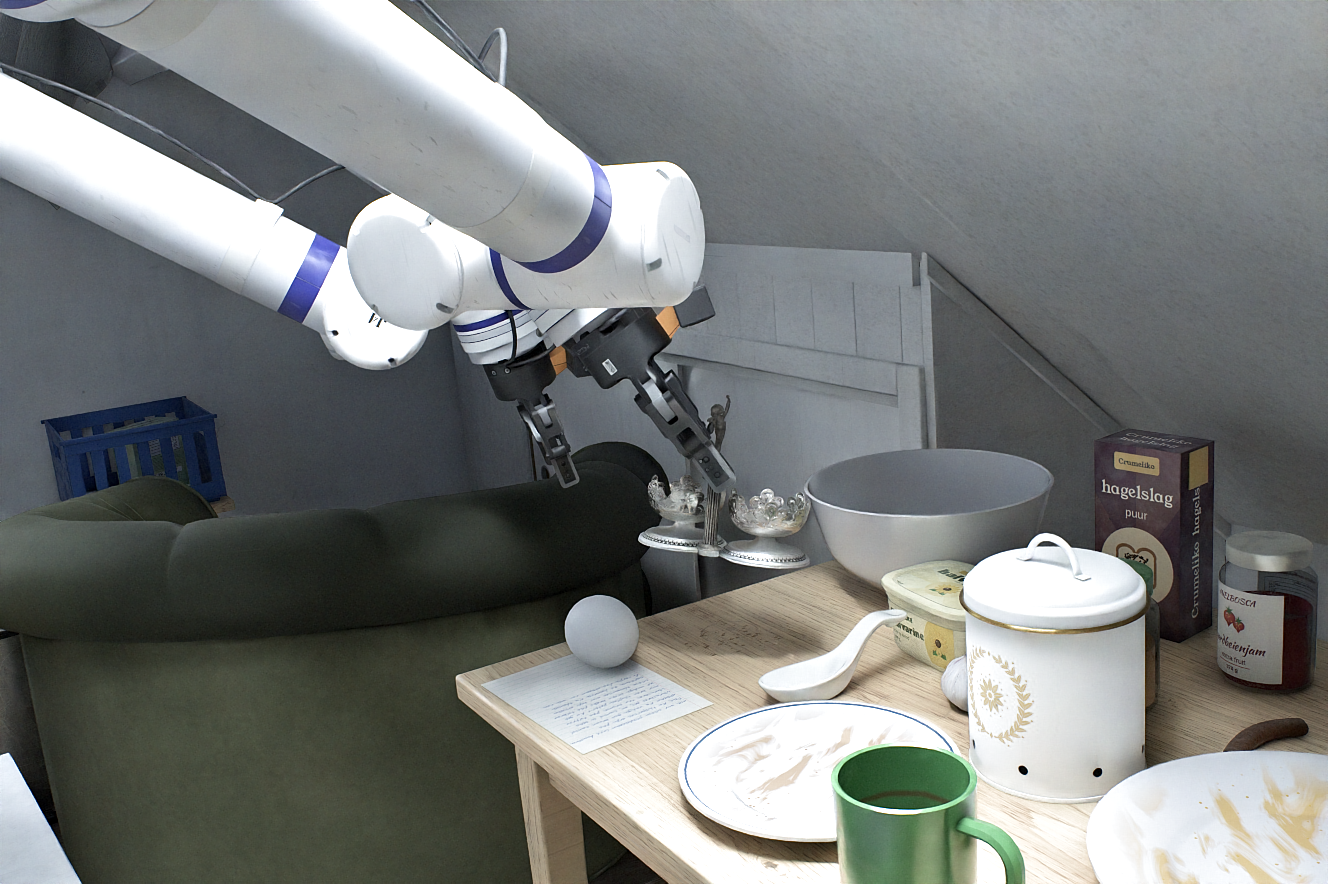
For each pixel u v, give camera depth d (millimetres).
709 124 1612
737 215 1880
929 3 1112
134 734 1725
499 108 732
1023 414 1799
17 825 1311
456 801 1748
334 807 1709
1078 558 908
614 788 941
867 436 1887
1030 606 848
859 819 708
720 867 829
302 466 2981
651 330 1065
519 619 1745
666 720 1041
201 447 2721
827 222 1725
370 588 1598
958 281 1687
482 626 1719
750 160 1656
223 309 2834
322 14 593
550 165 778
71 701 1768
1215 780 850
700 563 2373
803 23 1255
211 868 1745
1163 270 1363
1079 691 849
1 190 2573
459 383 3137
